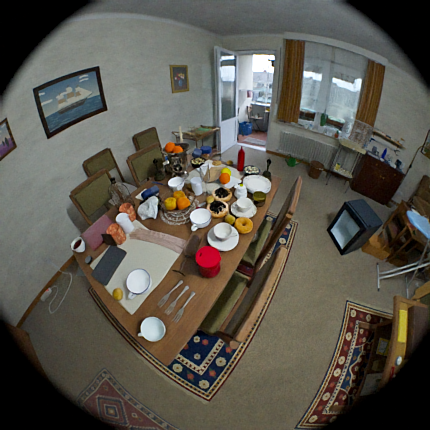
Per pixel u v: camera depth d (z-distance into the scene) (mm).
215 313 719
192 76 1944
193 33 1415
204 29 1462
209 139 3125
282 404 456
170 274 610
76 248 624
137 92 1391
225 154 3159
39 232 911
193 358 813
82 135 1089
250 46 1832
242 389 613
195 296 544
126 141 1600
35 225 859
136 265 632
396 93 917
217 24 1287
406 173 1415
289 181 2423
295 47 1426
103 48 725
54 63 425
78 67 660
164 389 590
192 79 1980
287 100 2145
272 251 1508
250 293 482
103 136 1310
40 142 712
